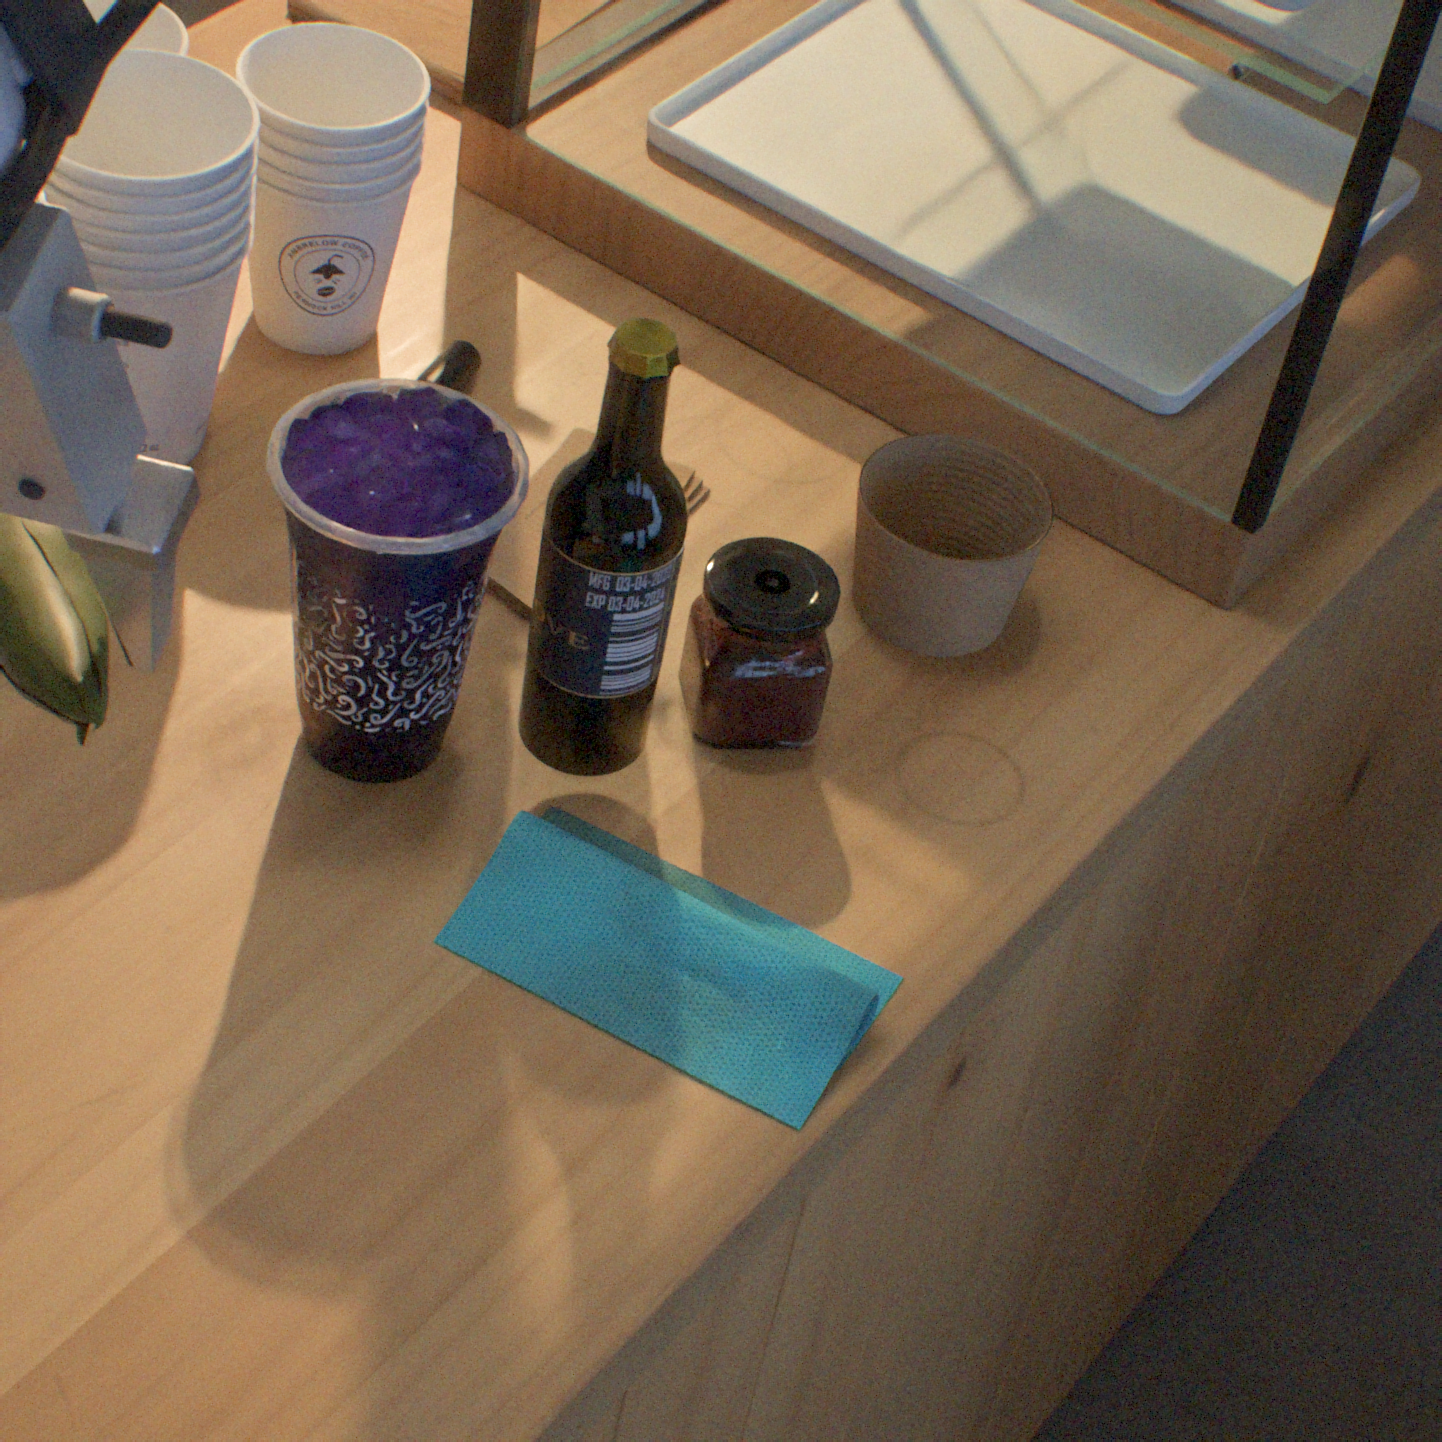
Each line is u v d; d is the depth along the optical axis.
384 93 1.401
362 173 1.354
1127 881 1.455
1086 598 1.383
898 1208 1.401
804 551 1.270
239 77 1.349
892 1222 1.405
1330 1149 2.382
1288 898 1.828
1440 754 2.026
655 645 1.221
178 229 1.252
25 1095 1.105
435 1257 1.080
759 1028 1.164
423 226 1.513
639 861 1.227
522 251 1.510
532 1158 1.116
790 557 1.267
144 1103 1.109
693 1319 1.209
